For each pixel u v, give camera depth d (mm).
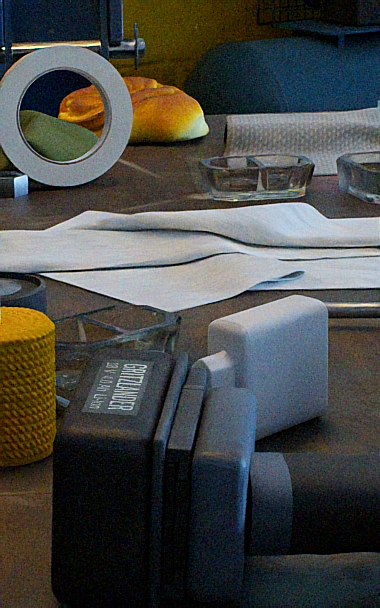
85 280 1199
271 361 887
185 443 700
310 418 924
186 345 1060
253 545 709
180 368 773
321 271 1214
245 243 1275
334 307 1083
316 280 1192
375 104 4588
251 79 4461
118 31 2085
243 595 728
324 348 917
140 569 704
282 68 4485
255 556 765
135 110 1654
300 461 724
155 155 1616
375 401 958
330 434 910
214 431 714
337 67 4567
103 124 1648
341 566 754
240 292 1161
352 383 988
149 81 1716
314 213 1322
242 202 1426
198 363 871
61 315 1124
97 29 2127
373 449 888
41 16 2114
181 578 709
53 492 701
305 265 1230
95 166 1486
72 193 1468
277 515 706
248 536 713
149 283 1190
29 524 802
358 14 4667
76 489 696
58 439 694
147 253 1255
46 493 841
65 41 2106
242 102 4464
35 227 1354
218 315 1120
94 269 1227
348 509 708
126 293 1167
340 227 1317
